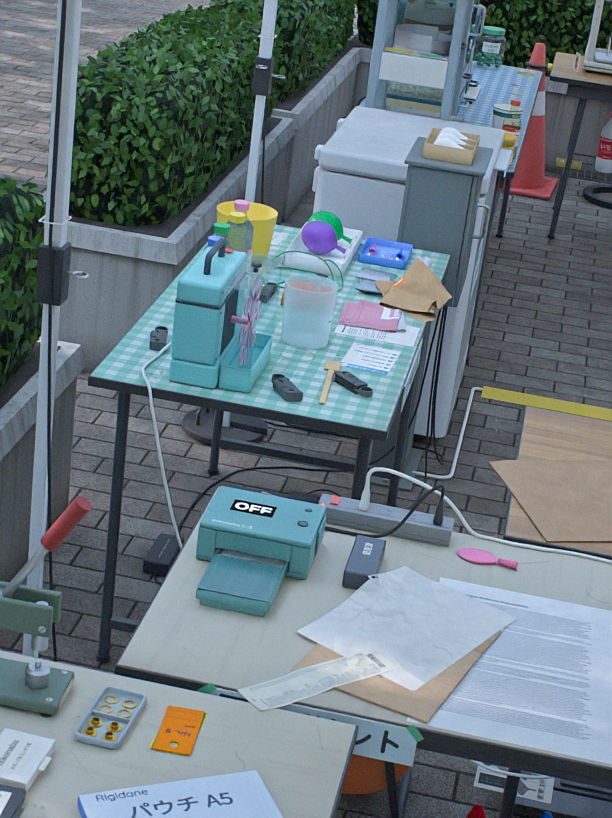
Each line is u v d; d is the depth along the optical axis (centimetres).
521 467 298.0
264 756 206.4
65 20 245.2
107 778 198.2
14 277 353.2
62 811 191.3
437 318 435.7
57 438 387.7
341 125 474.5
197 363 313.4
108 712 210.2
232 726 211.6
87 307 486.8
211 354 311.7
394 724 217.0
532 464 299.9
